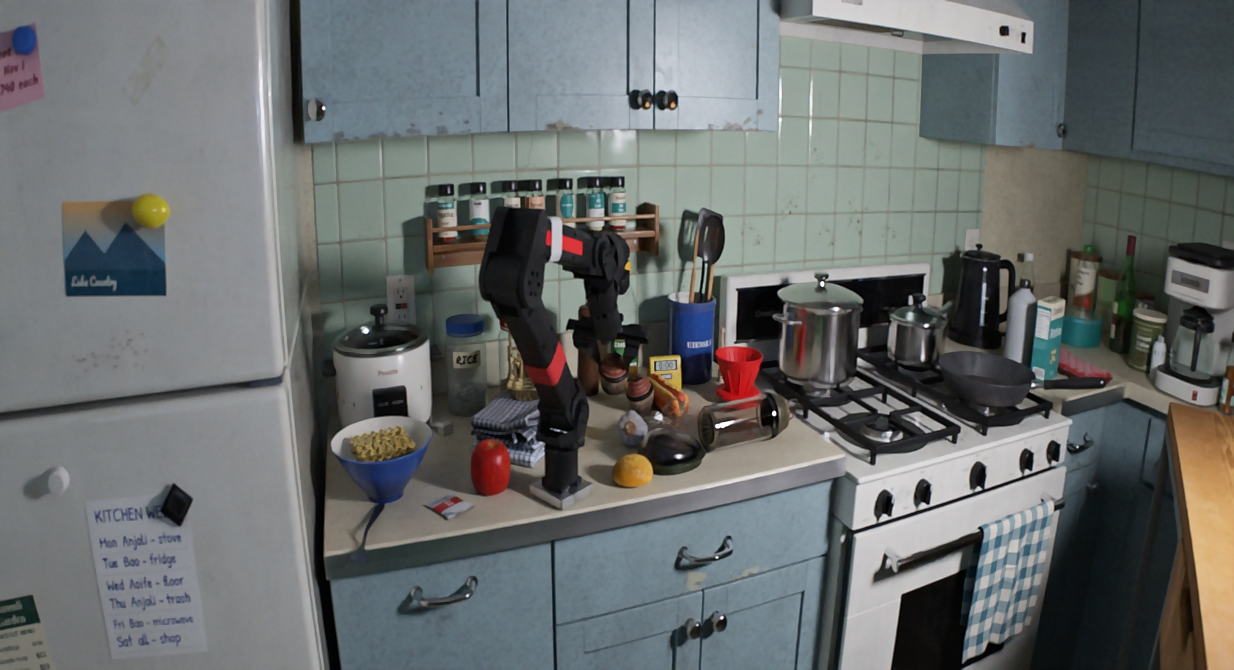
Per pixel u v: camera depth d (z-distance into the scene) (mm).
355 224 1632
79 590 869
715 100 1541
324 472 1648
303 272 1406
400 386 1469
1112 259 2417
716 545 1420
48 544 842
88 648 887
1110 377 1807
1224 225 1963
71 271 796
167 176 821
